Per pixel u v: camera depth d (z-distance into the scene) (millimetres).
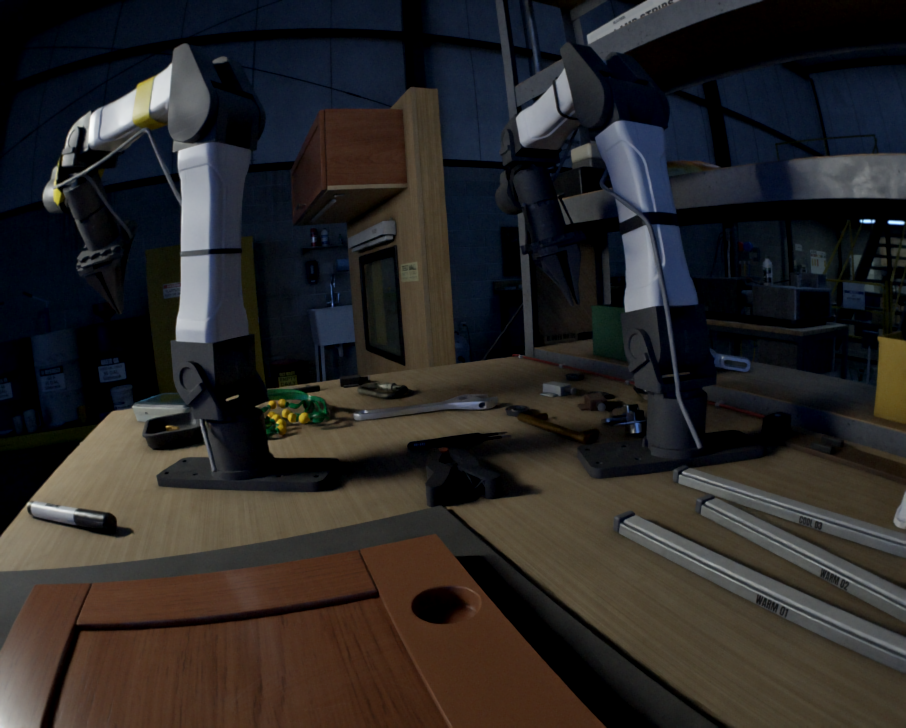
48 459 3354
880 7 300
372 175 1790
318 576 287
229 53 4664
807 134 8883
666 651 223
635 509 393
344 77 5217
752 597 244
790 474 407
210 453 462
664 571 299
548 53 5926
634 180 462
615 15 6441
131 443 661
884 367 443
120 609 236
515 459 534
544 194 708
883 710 117
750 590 246
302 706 184
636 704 186
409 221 1875
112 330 4097
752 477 417
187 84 399
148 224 4594
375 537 374
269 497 468
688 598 265
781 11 476
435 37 5344
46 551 332
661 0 646
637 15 718
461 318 6084
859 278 5111
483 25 5693
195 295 463
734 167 589
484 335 6230
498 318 6264
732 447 471
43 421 4029
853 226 8943
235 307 488
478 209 5941
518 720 169
